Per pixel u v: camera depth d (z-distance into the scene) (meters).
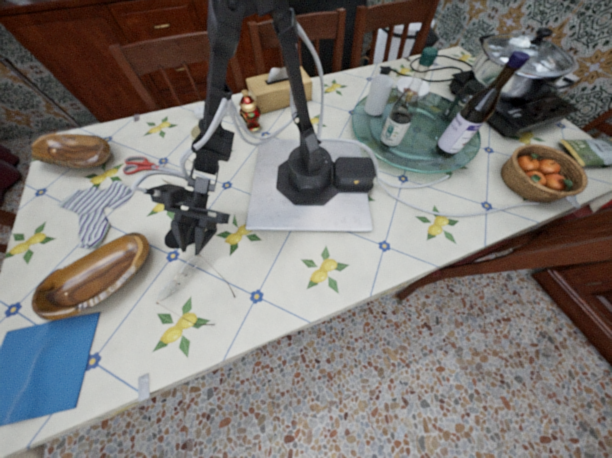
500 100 0.744
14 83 1.523
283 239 0.557
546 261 0.472
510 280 1.255
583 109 1.125
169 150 0.704
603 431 0.944
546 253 0.467
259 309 0.476
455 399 0.993
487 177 0.661
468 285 1.239
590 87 1.080
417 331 1.125
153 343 0.444
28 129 1.774
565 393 1.006
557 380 1.030
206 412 0.964
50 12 1.081
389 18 0.906
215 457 0.896
